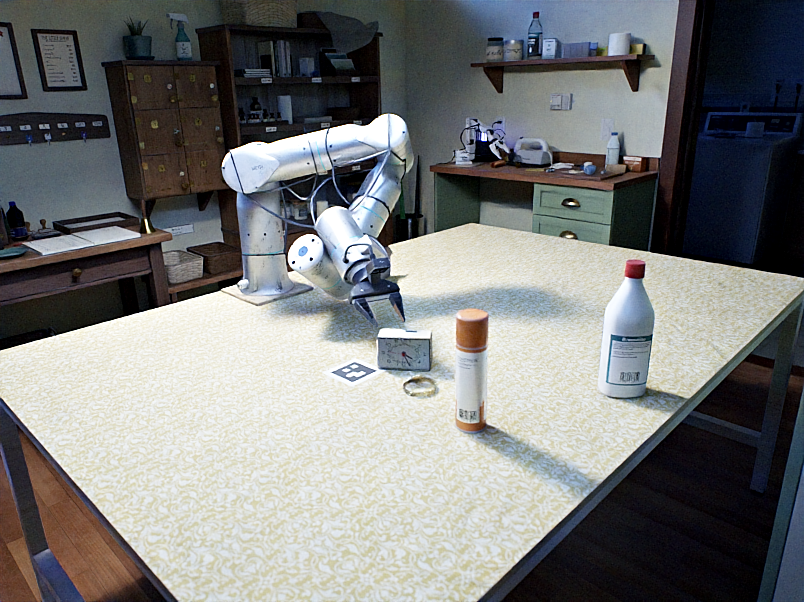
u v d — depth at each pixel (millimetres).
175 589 751
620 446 1021
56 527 2006
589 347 1404
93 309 3033
